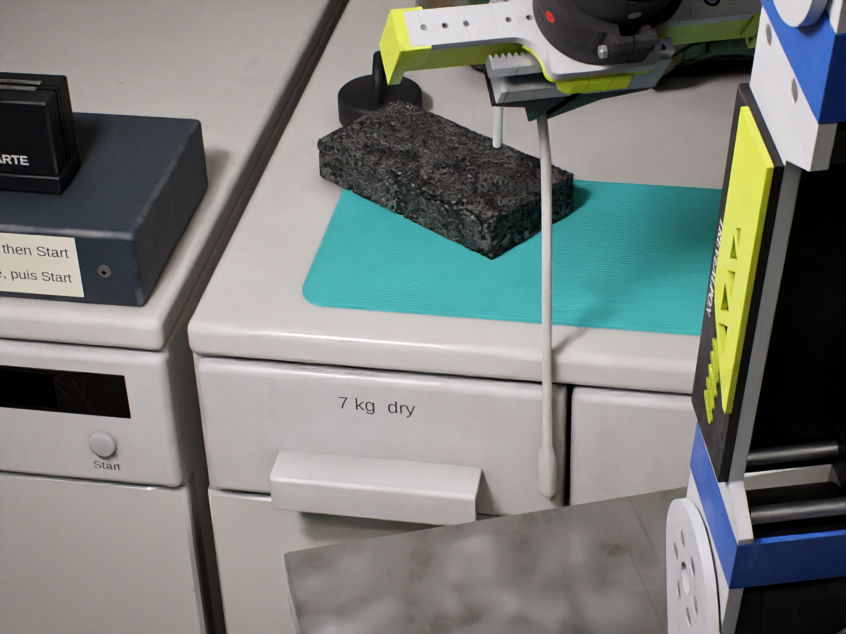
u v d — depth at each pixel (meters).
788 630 0.600
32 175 1.011
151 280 1.013
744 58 1.213
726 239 0.521
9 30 1.317
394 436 1.006
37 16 1.335
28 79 1.004
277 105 1.217
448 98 1.205
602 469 0.993
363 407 0.998
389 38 0.793
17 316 1.008
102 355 1.013
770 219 0.487
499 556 0.828
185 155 1.059
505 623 0.792
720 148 1.136
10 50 1.288
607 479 0.996
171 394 1.025
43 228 0.986
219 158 1.146
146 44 1.289
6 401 1.043
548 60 0.790
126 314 1.000
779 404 0.591
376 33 1.293
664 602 0.800
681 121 1.168
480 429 0.992
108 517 1.090
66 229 0.984
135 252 0.984
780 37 0.465
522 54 0.801
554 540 0.836
